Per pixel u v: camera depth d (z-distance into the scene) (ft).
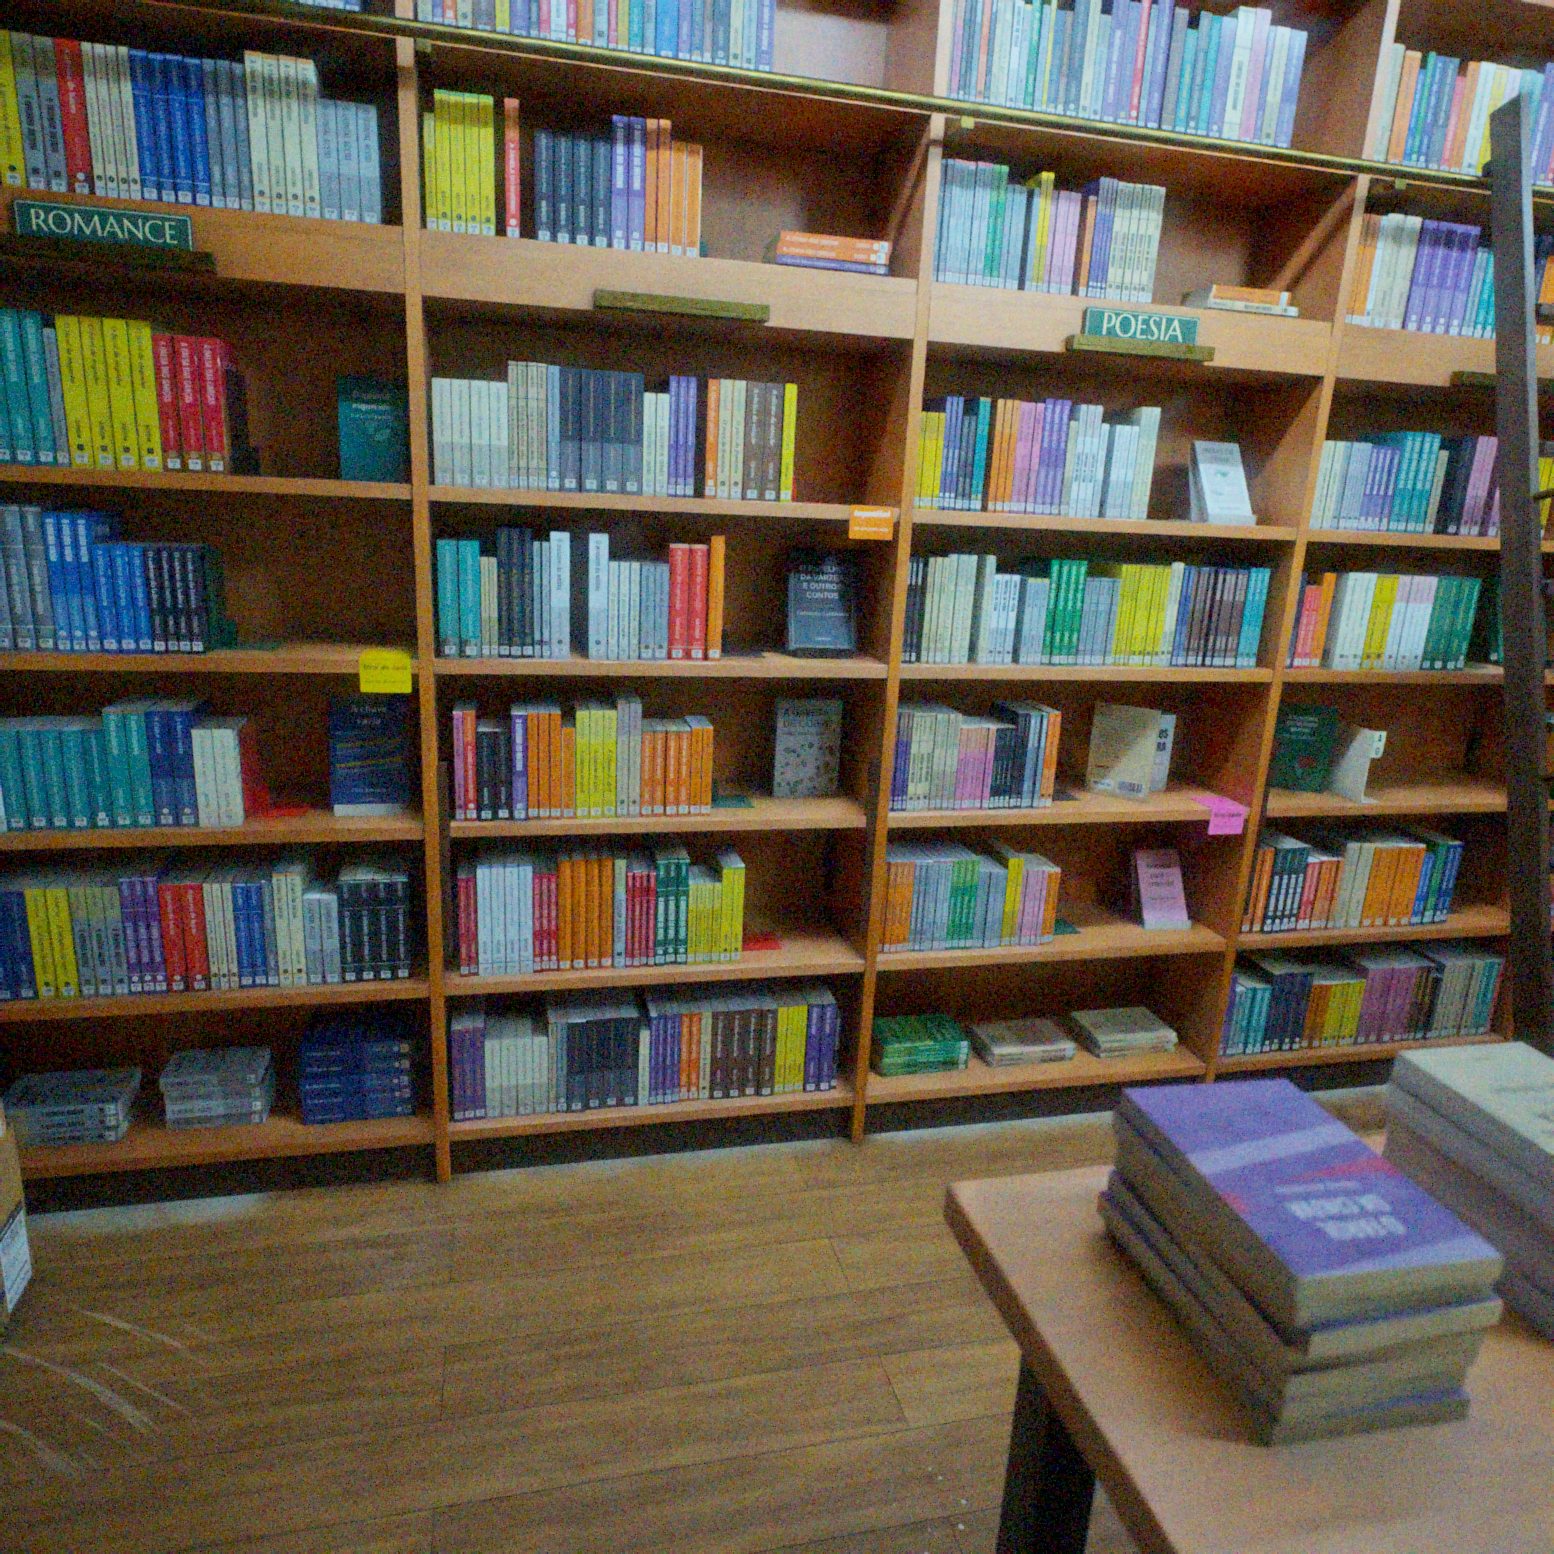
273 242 5.565
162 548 5.921
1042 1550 3.288
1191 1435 2.427
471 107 5.710
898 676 6.994
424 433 5.965
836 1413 5.556
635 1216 6.972
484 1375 5.678
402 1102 7.214
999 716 7.683
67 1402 5.387
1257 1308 2.469
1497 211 6.773
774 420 6.505
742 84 5.697
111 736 6.097
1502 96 7.040
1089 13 6.311
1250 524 7.878
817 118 6.320
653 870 7.080
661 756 6.890
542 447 6.239
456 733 6.541
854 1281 6.496
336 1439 5.259
